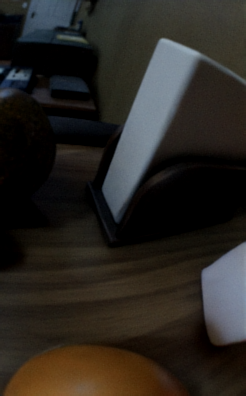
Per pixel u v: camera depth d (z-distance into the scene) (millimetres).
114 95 703
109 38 828
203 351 105
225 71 80
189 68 76
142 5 510
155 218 137
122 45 660
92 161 200
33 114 97
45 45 821
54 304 104
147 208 124
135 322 111
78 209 156
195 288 139
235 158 141
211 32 267
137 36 542
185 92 84
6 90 91
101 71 896
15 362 72
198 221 172
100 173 159
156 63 94
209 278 134
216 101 93
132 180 123
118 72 680
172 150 110
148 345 102
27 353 78
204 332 115
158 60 92
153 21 448
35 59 860
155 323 113
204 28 280
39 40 833
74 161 191
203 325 119
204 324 120
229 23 225
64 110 783
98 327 102
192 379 89
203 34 286
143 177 118
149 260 145
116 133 139
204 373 93
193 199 138
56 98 774
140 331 107
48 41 846
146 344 102
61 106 753
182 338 110
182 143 108
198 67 75
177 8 344
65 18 3224
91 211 159
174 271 145
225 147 126
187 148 113
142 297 124
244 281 112
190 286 139
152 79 99
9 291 99
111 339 99
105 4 1014
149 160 110
